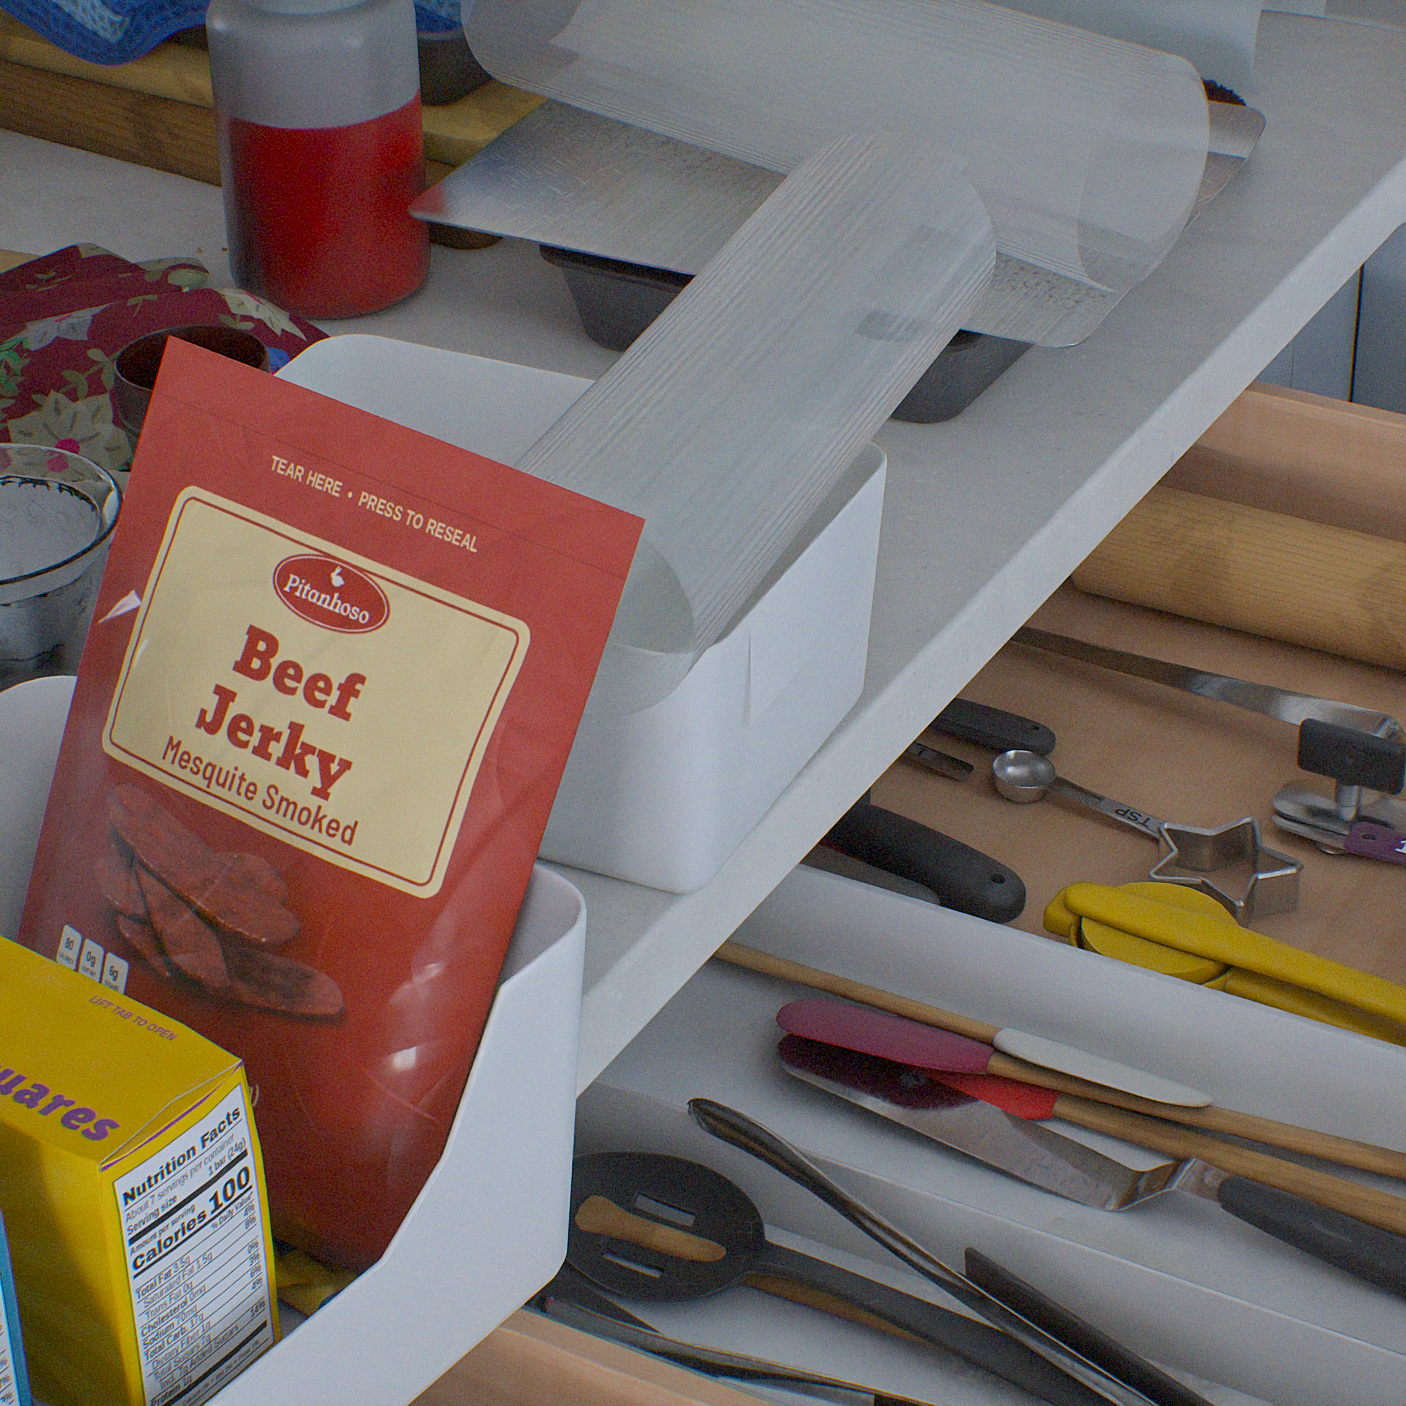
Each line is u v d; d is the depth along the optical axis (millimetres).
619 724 1273
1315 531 1747
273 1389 1008
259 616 1110
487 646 1073
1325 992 1475
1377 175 1836
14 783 1188
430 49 1780
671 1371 1216
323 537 1107
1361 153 1859
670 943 1308
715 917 1337
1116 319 1703
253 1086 1102
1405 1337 1348
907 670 1444
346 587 1098
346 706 1089
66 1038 997
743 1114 1377
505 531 1076
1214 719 1717
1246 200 1813
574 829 1313
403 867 1079
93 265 1751
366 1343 1044
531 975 1046
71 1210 966
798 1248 1396
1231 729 1709
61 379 1566
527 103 1811
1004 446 1599
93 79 1884
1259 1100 1459
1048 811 1654
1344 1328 1353
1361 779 1622
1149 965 1492
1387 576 1720
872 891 1516
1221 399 1691
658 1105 1408
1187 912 1511
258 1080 1101
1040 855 1624
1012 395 1640
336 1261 1097
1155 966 1491
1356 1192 1405
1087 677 1750
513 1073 1060
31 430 1564
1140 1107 1443
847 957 1537
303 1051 1094
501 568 1076
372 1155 1088
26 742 1187
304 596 1104
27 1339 1009
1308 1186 1408
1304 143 1871
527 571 1071
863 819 1585
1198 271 1745
